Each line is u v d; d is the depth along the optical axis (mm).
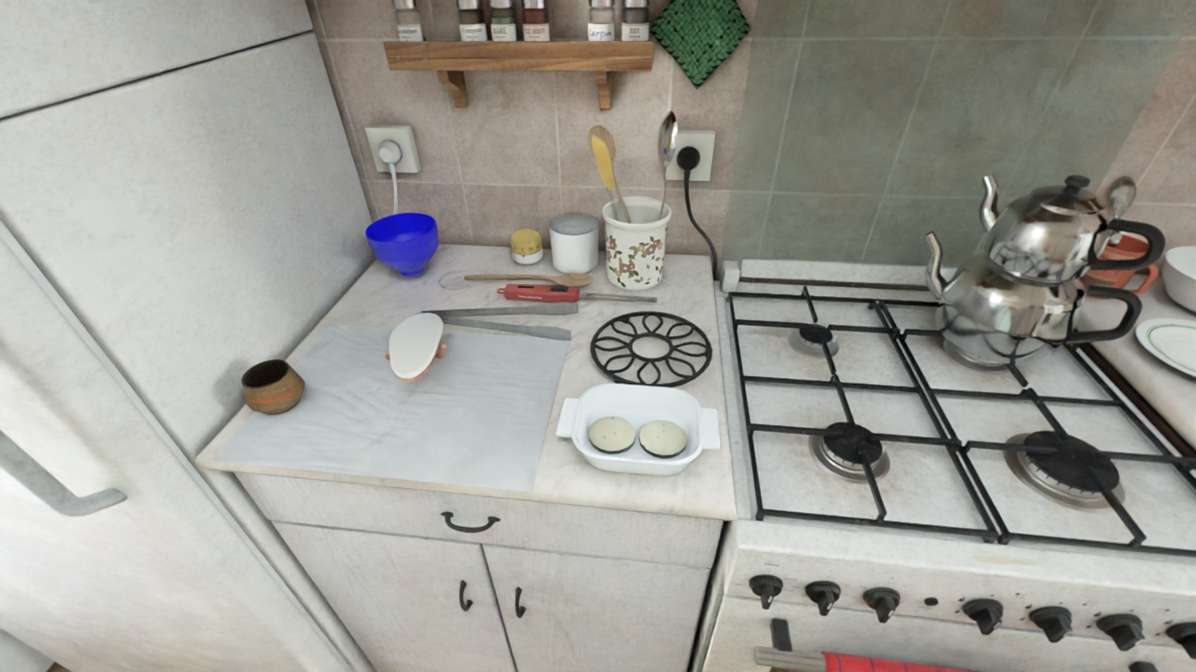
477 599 896
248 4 738
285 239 842
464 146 998
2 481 667
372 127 975
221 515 751
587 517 699
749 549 610
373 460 664
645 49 774
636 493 621
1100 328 852
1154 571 575
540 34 806
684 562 738
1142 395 767
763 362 875
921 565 588
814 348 890
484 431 698
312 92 883
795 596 662
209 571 759
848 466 692
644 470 624
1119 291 716
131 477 622
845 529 631
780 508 656
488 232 1107
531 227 1087
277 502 779
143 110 600
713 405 729
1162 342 805
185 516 690
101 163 559
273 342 830
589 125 944
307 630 963
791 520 642
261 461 666
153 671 1121
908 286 1061
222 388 736
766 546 608
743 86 873
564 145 972
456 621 964
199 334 693
